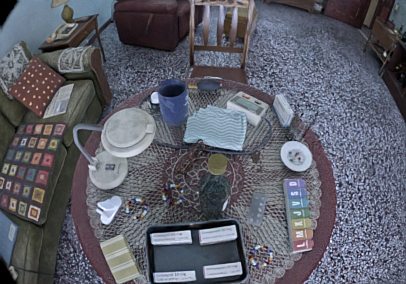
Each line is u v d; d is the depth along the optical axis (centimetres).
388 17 232.8
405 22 192.7
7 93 93.1
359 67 249.2
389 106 209.9
